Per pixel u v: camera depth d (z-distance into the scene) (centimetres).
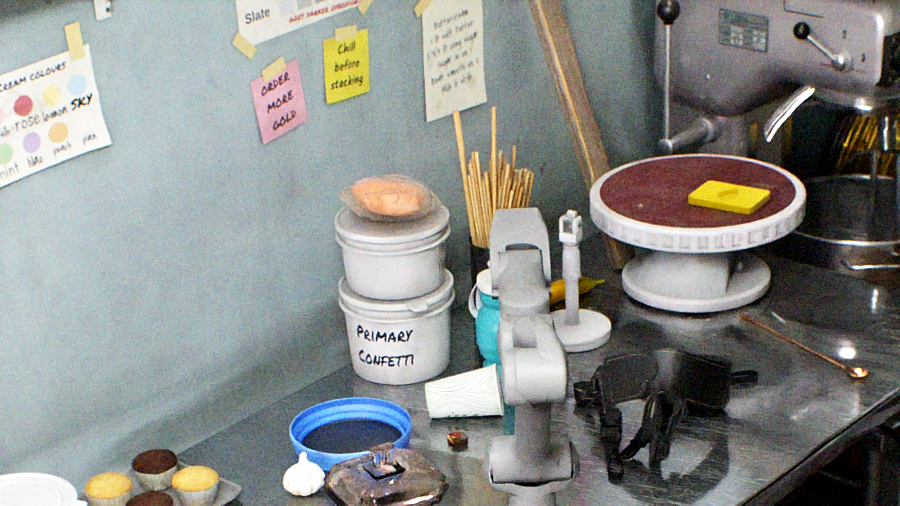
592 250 345.2
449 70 321.0
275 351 309.0
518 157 342.9
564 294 325.6
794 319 317.0
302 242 306.2
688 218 311.3
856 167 389.7
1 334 265.1
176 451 298.4
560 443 255.5
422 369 301.3
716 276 321.7
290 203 301.4
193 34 275.7
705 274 321.5
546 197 353.0
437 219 294.6
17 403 271.0
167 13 270.8
